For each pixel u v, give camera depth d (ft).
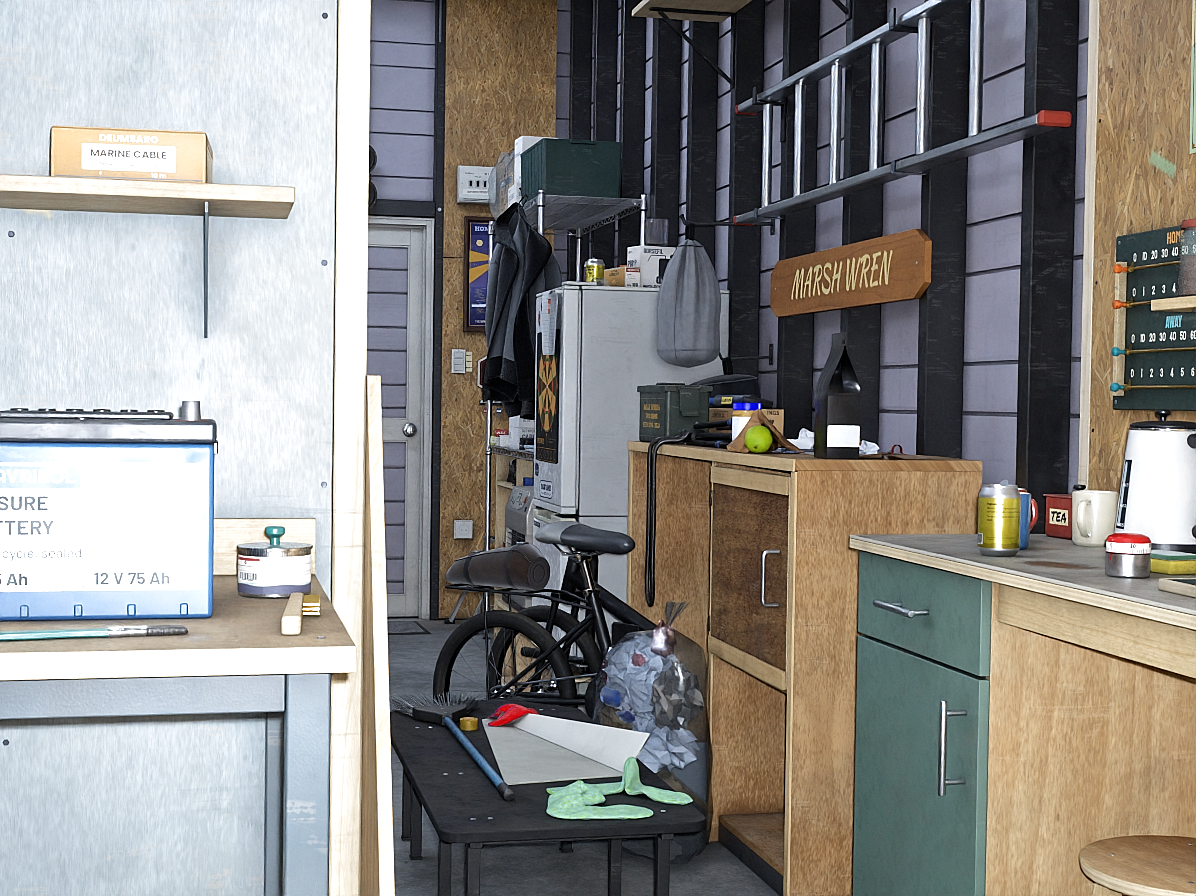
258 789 6.727
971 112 11.816
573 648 17.729
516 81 27.113
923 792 9.020
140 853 6.629
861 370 14.714
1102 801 8.547
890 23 12.980
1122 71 10.247
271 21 6.648
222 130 6.617
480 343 27.107
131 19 6.525
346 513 6.773
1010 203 12.365
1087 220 10.642
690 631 16.504
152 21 6.544
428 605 27.119
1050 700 8.462
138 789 6.620
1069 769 8.498
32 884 6.538
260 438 6.687
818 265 15.198
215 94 6.607
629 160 22.886
